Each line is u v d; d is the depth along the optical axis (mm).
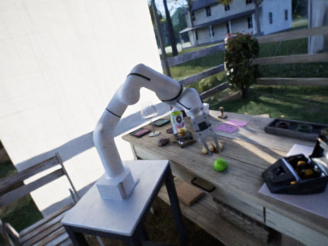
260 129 1133
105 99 1738
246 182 772
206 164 942
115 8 1663
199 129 835
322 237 591
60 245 1066
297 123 1059
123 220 699
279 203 646
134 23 1793
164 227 1577
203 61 9961
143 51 1891
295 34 3504
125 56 1791
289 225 671
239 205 827
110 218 721
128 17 1746
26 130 1417
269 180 705
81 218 752
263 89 4246
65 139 1587
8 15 1256
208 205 1436
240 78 3555
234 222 1233
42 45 1397
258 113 3187
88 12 1546
